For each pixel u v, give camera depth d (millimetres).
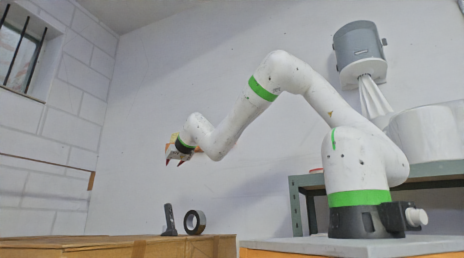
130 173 1899
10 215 1510
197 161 1694
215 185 1582
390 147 654
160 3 2201
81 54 2122
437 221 1095
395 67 1377
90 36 2235
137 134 2003
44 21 1894
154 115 1995
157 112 1992
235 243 1331
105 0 2161
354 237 521
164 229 1179
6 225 1486
